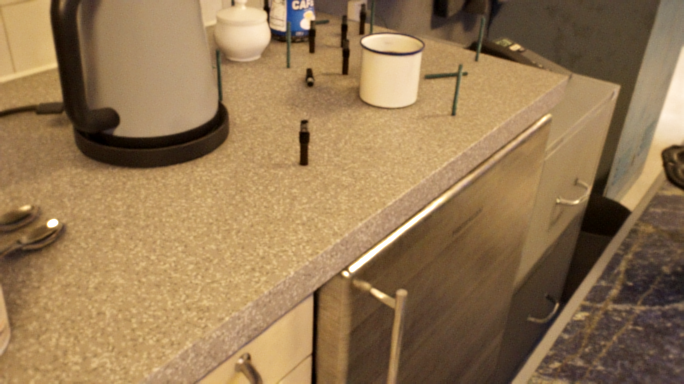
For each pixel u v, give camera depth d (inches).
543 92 37.59
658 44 78.54
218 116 30.53
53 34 23.38
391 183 27.69
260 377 23.65
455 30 77.88
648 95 85.01
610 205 76.53
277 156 29.35
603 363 28.29
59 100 33.61
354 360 28.87
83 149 28.42
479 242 37.31
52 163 27.89
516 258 45.16
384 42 35.85
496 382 60.86
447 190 31.65
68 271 21.66
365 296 27.46
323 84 37.15
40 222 24.04
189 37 27.12
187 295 20.88
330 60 40.70
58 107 29.03
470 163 31.85
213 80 29.62
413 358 35.13
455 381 43.57
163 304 20.46
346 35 42.53
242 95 35.25
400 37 35.64
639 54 74.68
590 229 79.04
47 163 27.87
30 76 36.26
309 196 26.48
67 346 18.73
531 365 28.04
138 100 26.87
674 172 34.26
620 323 30.59
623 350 29.04
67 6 23.02
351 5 58.60
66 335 19.10
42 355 18.39
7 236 23.20
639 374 27.82
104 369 18.04
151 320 19.81
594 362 28.32
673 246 36.34
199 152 28.71
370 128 32.34
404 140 31.34
